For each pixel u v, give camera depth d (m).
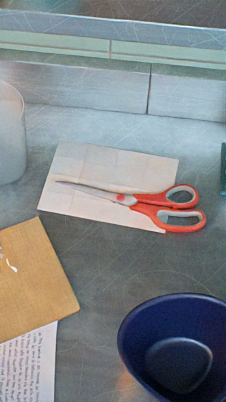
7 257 0.767
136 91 0.865
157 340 0.707
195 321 0.696
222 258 0.779
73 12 0.445
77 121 0.899
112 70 0.835
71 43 0.831
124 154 0.866
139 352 0.689
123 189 0.834
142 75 0.835
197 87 0.842
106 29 0.451
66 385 0.689
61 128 0.891
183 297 0.671
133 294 0.750
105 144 0.876
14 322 0.722
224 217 0.812
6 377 0.690
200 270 0.769
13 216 0.808
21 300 0.738
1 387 0.684
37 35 0.826
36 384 0.687
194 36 0.446
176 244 0.789
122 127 0.894
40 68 0.848
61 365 0.701
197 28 0.440
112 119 0.902
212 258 0.779
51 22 0.451
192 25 0.440
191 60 0.832
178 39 0.451
